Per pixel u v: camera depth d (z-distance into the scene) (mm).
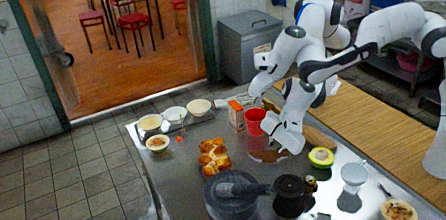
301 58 1147
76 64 4318
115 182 2547
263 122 1425
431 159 1392
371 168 1370
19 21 2535
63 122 3067
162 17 5600
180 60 4208
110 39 4948
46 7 6554
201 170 1427
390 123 1695
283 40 1125
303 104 1270
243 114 1580
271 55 1195
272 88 2098
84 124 3203
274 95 1871
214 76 3639
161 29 4744
